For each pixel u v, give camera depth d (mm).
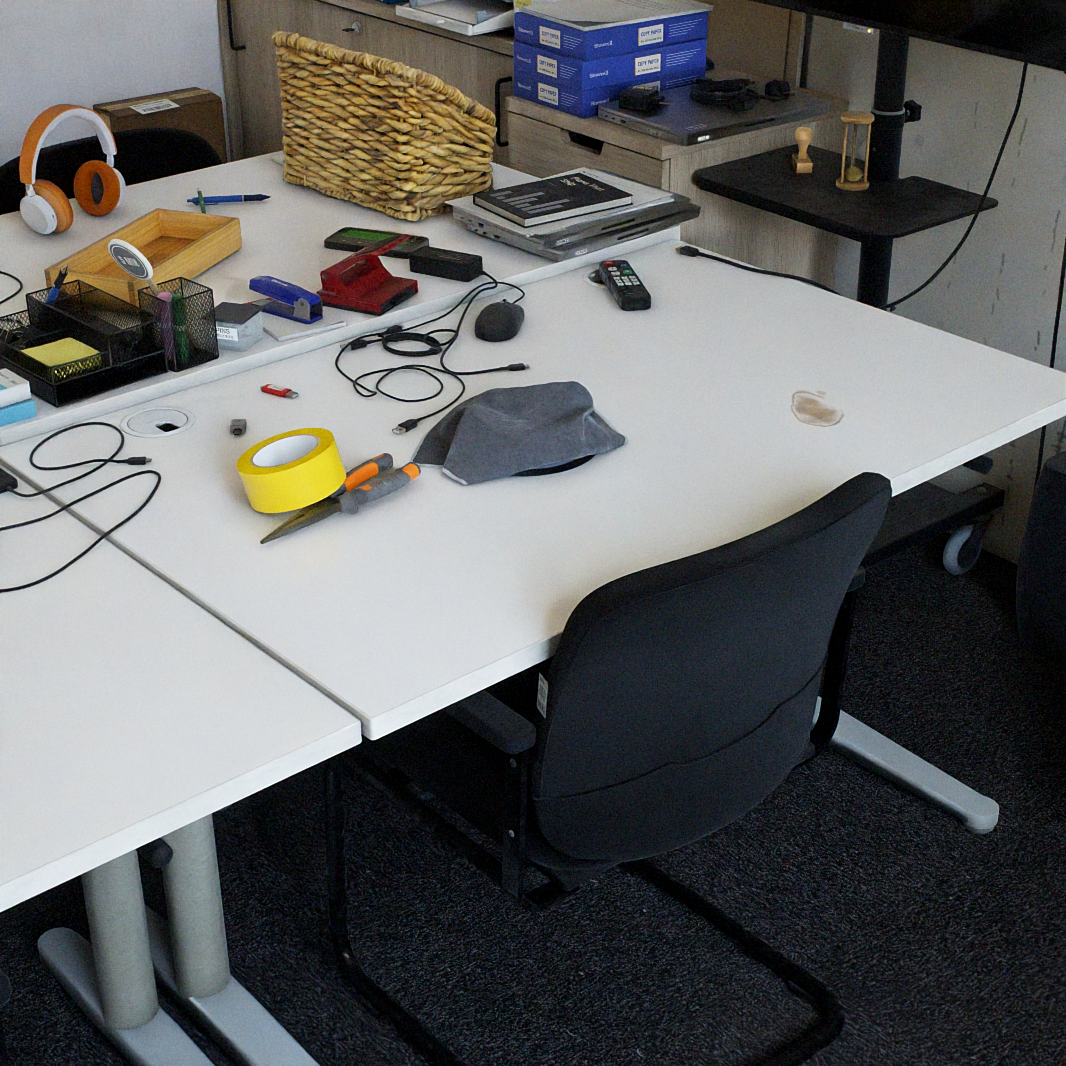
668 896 2621
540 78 3371
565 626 1805
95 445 2257
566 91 3321
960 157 3351
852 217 2968
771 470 2182
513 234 2806
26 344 2417
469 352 2517
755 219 3367
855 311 2646
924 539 3291
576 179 2965
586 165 3327
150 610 1909
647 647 1821
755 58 3676
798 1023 2390
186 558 1997
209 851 2279
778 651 2000
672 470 2184
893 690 3098
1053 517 3081
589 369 2461
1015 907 2594
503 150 3646
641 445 2246
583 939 2540
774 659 2005
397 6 3648
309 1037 2373
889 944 2526
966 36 2828
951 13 2834
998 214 3316
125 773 1650
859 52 3475
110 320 2479
